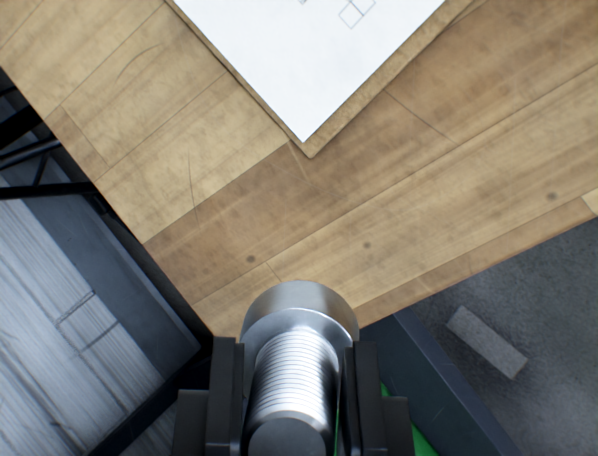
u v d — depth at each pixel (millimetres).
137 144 700
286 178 646
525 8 515
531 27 518
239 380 282
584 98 521
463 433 1934
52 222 2304
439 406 1933
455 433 1945
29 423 2153
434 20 538
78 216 2338
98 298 2305
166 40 644
